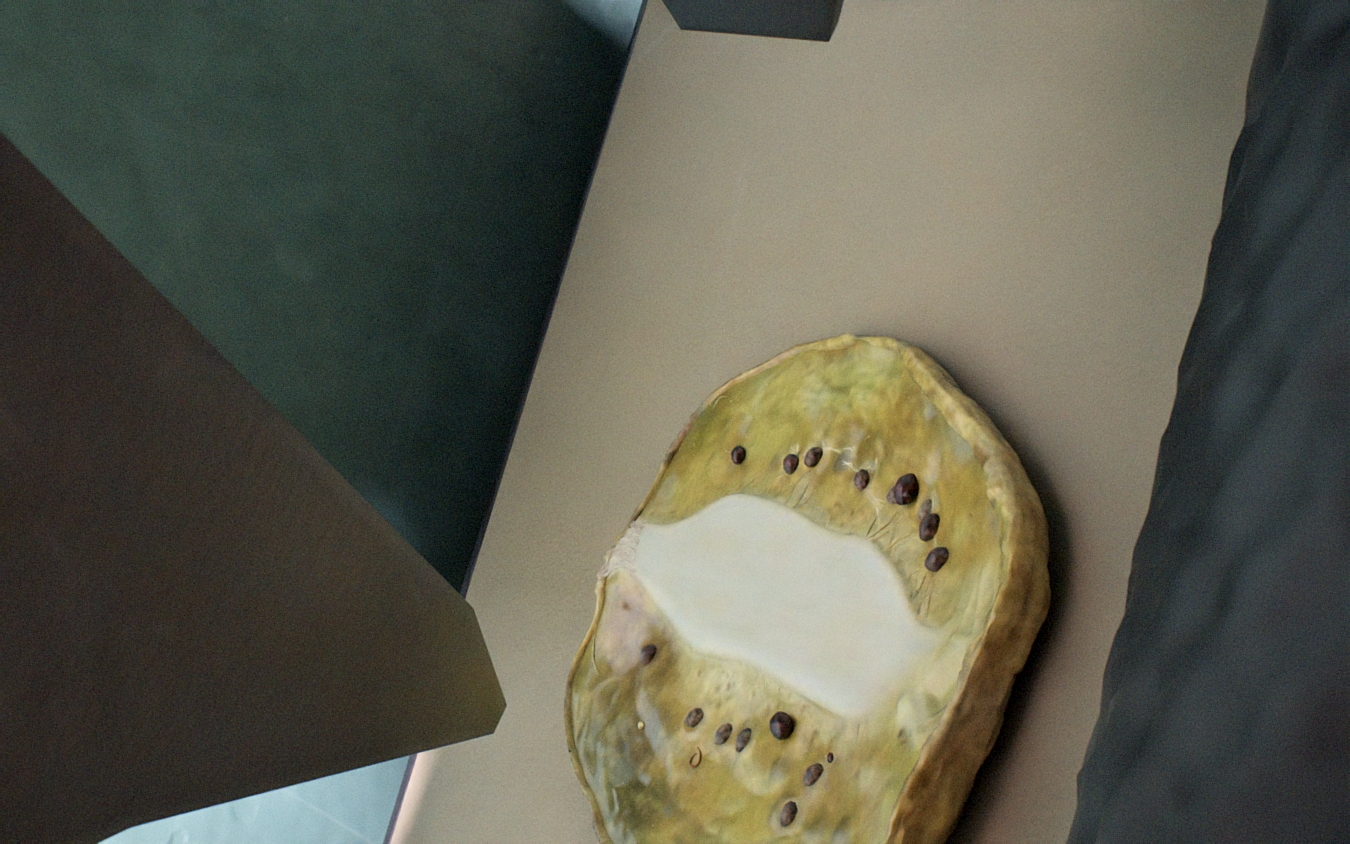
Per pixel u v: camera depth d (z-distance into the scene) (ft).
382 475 0.612
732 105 0.536
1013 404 0.329
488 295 0.667
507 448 0.567
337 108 0.656
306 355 0.611
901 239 0.399
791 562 0.364
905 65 0.442
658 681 0.393
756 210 0.480
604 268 0.566
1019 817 0.273
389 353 0.631
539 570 0.491
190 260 0.598
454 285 0.659
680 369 0.473
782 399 0.406
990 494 0.301
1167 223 0.314
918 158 0.411
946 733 0.278
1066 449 0.308
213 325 0.594
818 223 0.442
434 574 0.171
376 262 0.642
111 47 0.609
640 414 0.482
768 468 0.397
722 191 0.509
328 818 0.557
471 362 0.651
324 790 0.559
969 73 0.409
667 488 0.437
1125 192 0.330
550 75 0.726
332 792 0.560
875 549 0.339
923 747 0.278
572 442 0.517
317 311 0.620
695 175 0.535
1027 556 0.288
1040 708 0.281
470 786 0.461
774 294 0.444
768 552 0.374
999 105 0.389
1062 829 0.264
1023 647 0.283
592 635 0.425
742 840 0.329
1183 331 0.295
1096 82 0.358
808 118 0.480
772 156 0.489
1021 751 0.280
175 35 0.626
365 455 0.611
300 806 0.553
